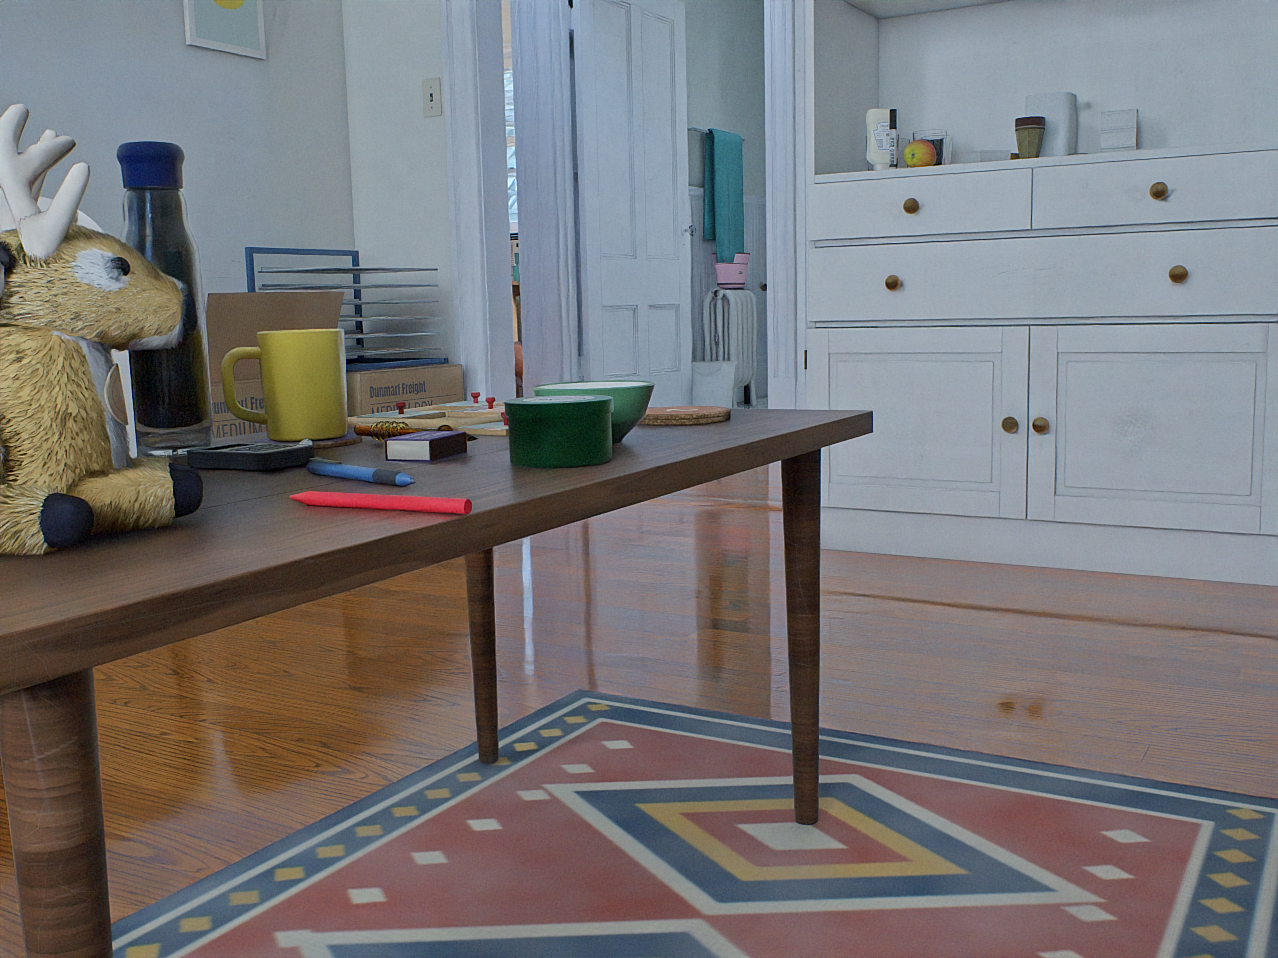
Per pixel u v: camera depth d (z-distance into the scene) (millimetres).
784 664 2017
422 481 904
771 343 5040
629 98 5876
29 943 580
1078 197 2538
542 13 5384
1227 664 1958
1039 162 2586
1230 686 1849
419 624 2330
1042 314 2602
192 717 1826
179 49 3508
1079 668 1956
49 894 573
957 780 1505
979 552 2752
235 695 1926
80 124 3253
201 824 1442
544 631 2258
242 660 2118
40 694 560
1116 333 2534
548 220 5504
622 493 903
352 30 4032
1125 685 1866
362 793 1523
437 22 3860
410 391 3668
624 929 1167
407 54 3934
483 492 839
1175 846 1312
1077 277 2558
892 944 1128
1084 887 1227
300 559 634
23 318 681
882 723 1726
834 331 2835
